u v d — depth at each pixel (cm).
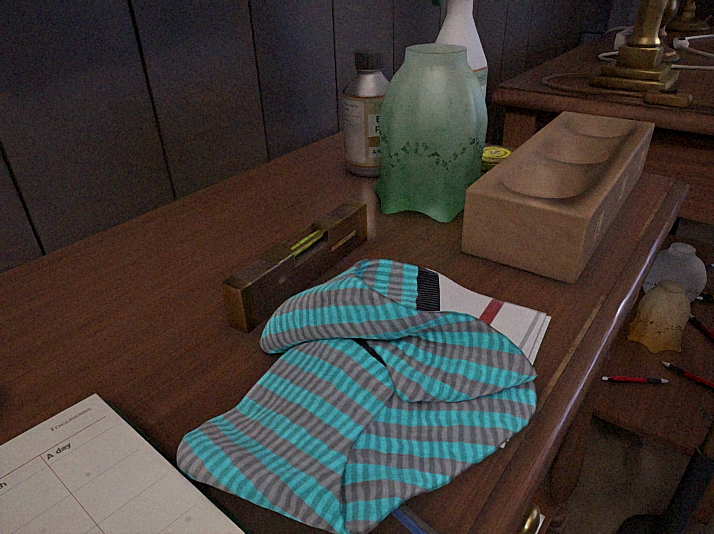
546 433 29.8
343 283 30.9
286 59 66.8
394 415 29.4
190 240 49.4
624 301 40.7
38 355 35.9
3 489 24.9
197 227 51.7
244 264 45.4
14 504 24.2
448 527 24.6
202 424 28.9
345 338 32.0
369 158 60.0
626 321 133.9
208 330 37.7
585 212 38.6
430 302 35.3
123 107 51.5
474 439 28.0
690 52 111.1
